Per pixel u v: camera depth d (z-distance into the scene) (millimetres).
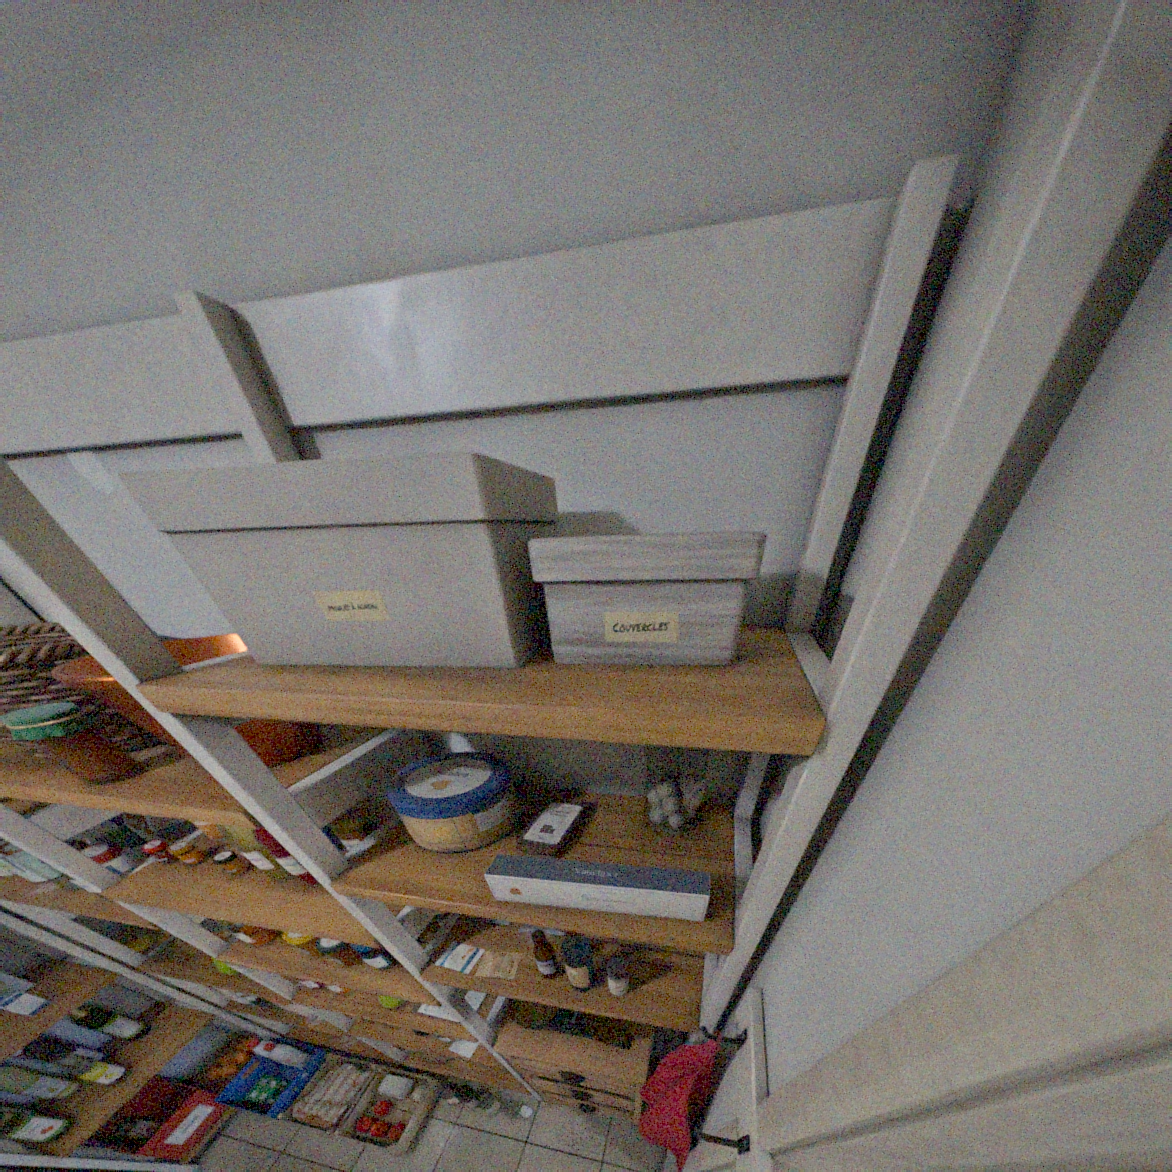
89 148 300
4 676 444
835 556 388
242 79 267
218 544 283
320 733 566
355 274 319
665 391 325
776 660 323
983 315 128
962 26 214
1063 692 128
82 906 899
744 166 254
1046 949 107
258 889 750
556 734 267
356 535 267
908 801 209
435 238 299
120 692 393
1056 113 107
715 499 375
